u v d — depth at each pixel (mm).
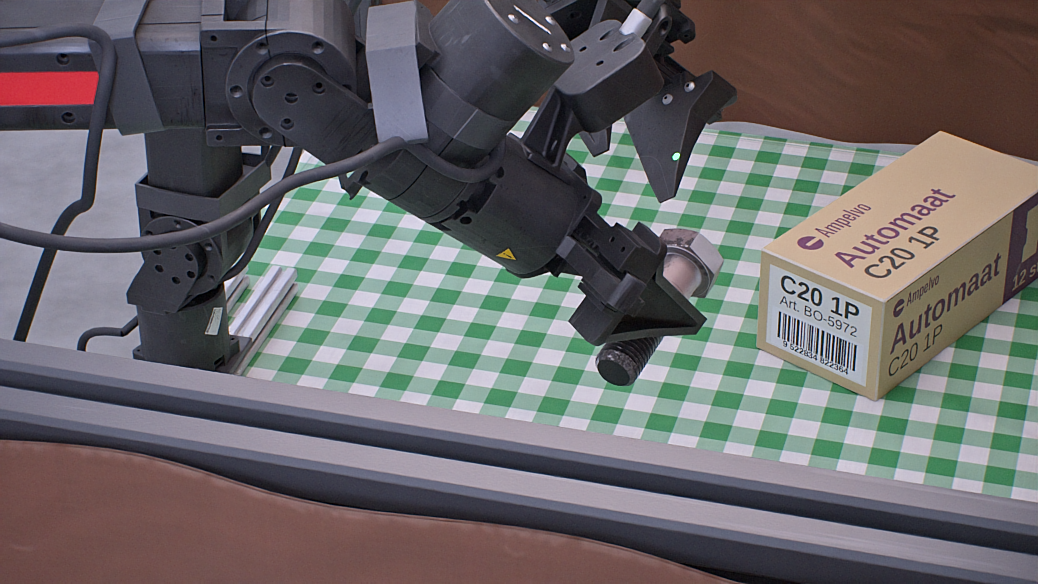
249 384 555
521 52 1070
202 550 539
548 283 1760
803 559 504
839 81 1910
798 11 1896
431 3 1990
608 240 1141
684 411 1620
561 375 1658
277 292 1716
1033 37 1854
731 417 1613
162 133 1508
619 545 516
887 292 1589
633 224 1831
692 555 512
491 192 1124
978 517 510
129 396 558
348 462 529
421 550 516
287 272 1739
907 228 1659
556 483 522
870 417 1612
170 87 1073
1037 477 1553
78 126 1081
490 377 1657
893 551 500
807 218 1672
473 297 1745
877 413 1616
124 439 540
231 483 523
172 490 534
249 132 1084
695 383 1648
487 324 1714
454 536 513
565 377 1656
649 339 1188
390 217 1844
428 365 1671
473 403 1631
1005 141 1911
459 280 1765
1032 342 1686
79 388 561
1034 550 509
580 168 1215
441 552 516
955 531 512
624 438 535
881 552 500
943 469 1561
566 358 1676
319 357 1681
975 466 1564
